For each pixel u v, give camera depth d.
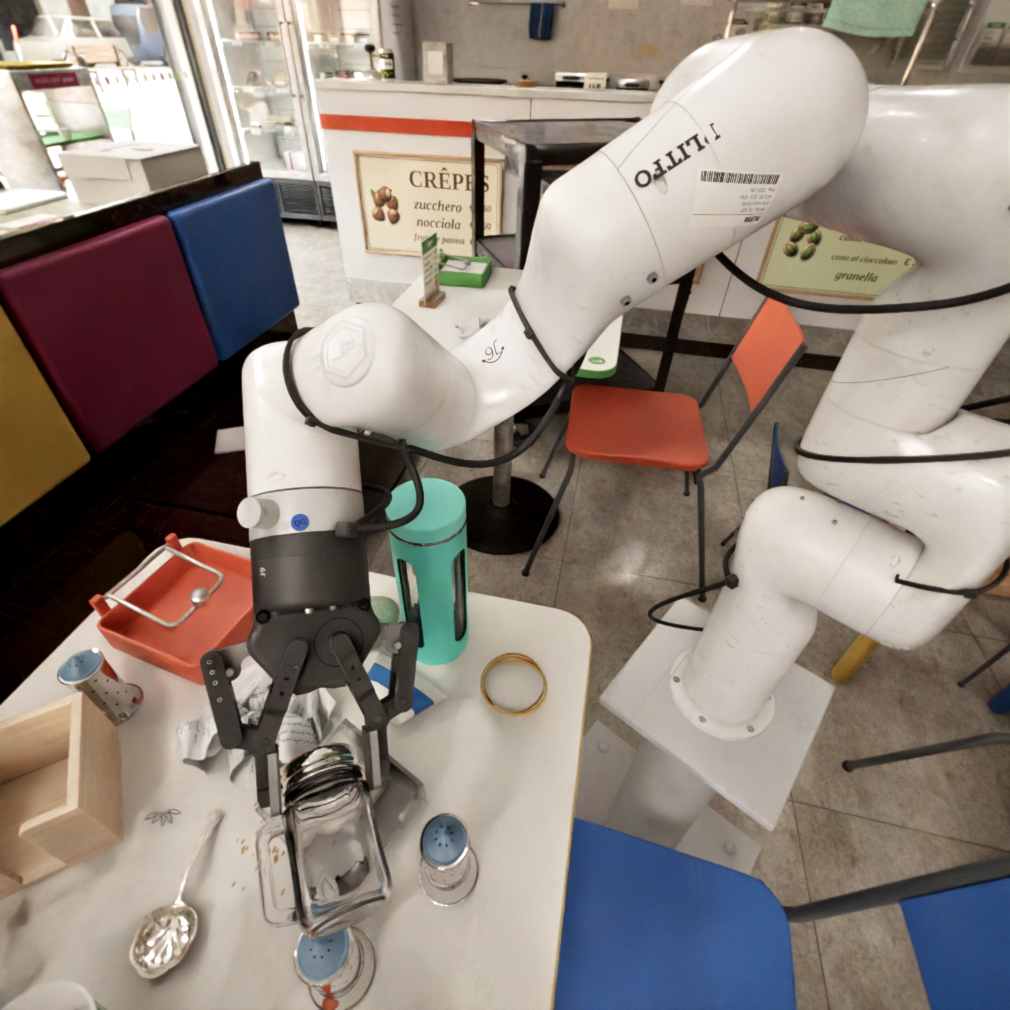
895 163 0.298
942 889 0.531
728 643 0.564
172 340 1.363
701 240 0.287
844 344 2.647
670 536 1.832
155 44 21.979
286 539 0.330
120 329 1.213
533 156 1.507
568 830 0.480
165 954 0.410
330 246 4.223
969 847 1.137
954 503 0.368
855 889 1.077
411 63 4.146
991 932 0.480
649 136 0.274
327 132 2.563
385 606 0.602
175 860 0.457
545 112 2.321
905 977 0.976
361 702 0.351
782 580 0.479
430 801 0.496
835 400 0.408
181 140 8.033
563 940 0.653
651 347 2.919
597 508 1.934
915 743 1.305
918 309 0.322
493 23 3.989
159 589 0.654
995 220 0.276
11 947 0.412
